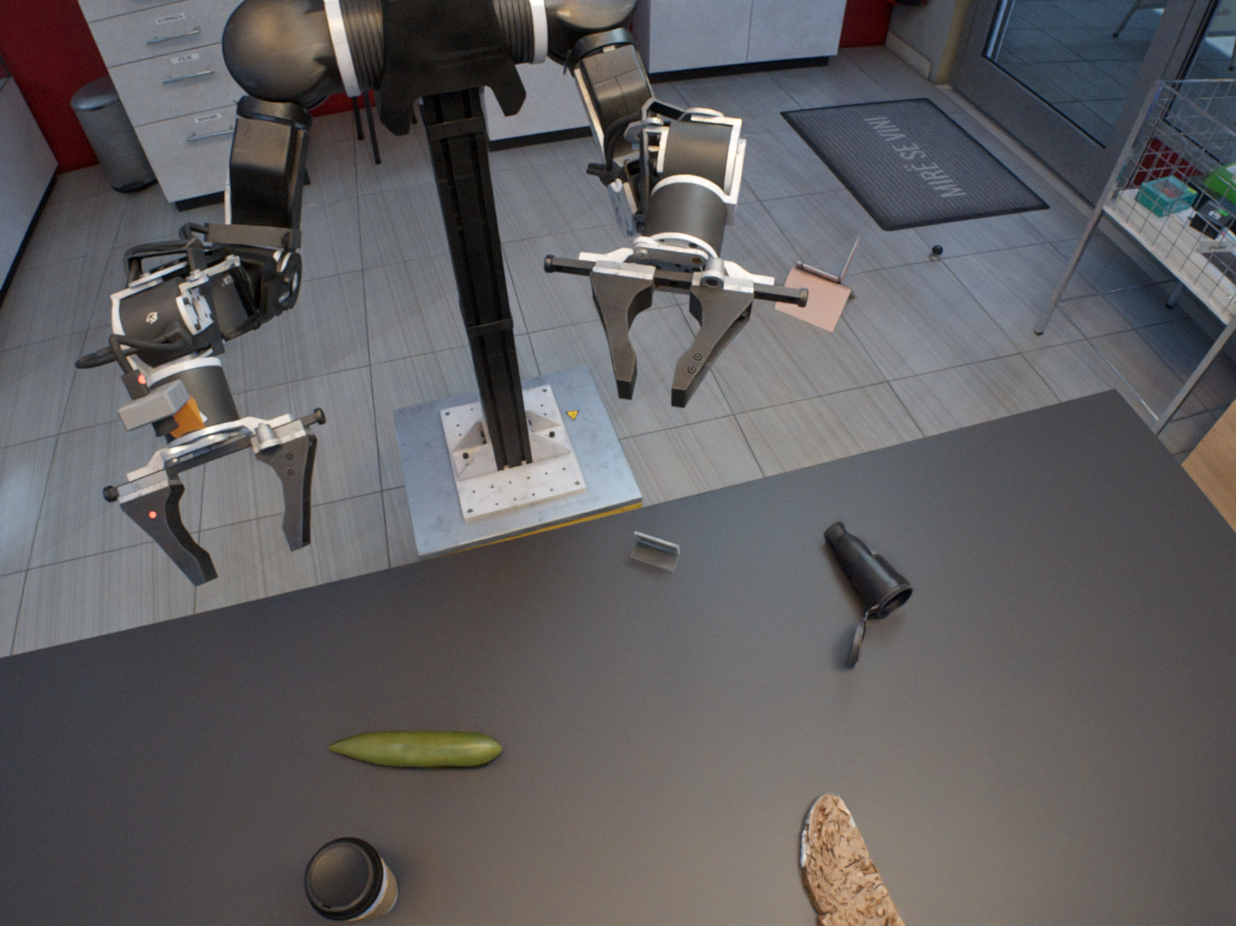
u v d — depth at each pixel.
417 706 0.769
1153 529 0.885
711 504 0.922
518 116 2.646
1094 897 0.630
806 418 1.937
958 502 0.917
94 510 1.785
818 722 0.751
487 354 1.035
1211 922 0.604
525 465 1.241
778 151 2.773
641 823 0.694
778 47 3.073
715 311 0.481
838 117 2.938
